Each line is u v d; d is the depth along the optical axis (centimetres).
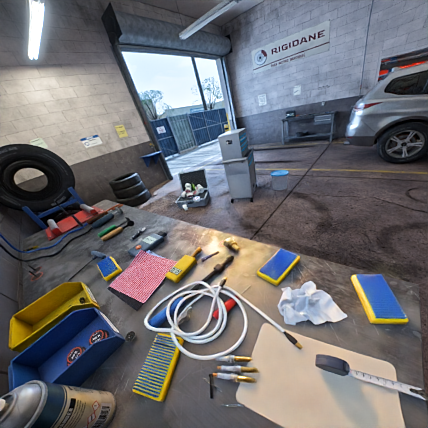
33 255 85.7
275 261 45.5
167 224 82.2
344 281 38.1
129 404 26.0
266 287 41.9
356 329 29.1
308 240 159.2
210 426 21.9
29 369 31.2
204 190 297.1
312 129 517.0
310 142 508.0
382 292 31.4
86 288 51.3
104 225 98.6
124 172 378.8
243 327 34.8
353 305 33.0
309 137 537.2
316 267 43.4
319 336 29.9
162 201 336.5
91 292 53.1
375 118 241.2
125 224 93.0
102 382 29.8
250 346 31.3
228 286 44.7
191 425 22.4
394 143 246.3
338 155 350.7
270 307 37.3
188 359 31.4
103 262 62.6
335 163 314.0
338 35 344.8
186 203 275.0
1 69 197.6
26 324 42.7
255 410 22.5
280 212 211.2
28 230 171.1
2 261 74.3
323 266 43.2
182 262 53.3
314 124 464.6
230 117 613.6
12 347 32.5
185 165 599.4
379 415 18.6
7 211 153.5
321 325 31.5
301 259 46.9
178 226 78.2
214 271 48.3
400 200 176.3
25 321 43.2
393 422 17.8
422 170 220.8
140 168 405.5
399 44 300.6
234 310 38.6
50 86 244.3
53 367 33.3
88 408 21.3
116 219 102.3
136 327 39.6
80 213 127.2
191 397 25.8
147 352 34.0
